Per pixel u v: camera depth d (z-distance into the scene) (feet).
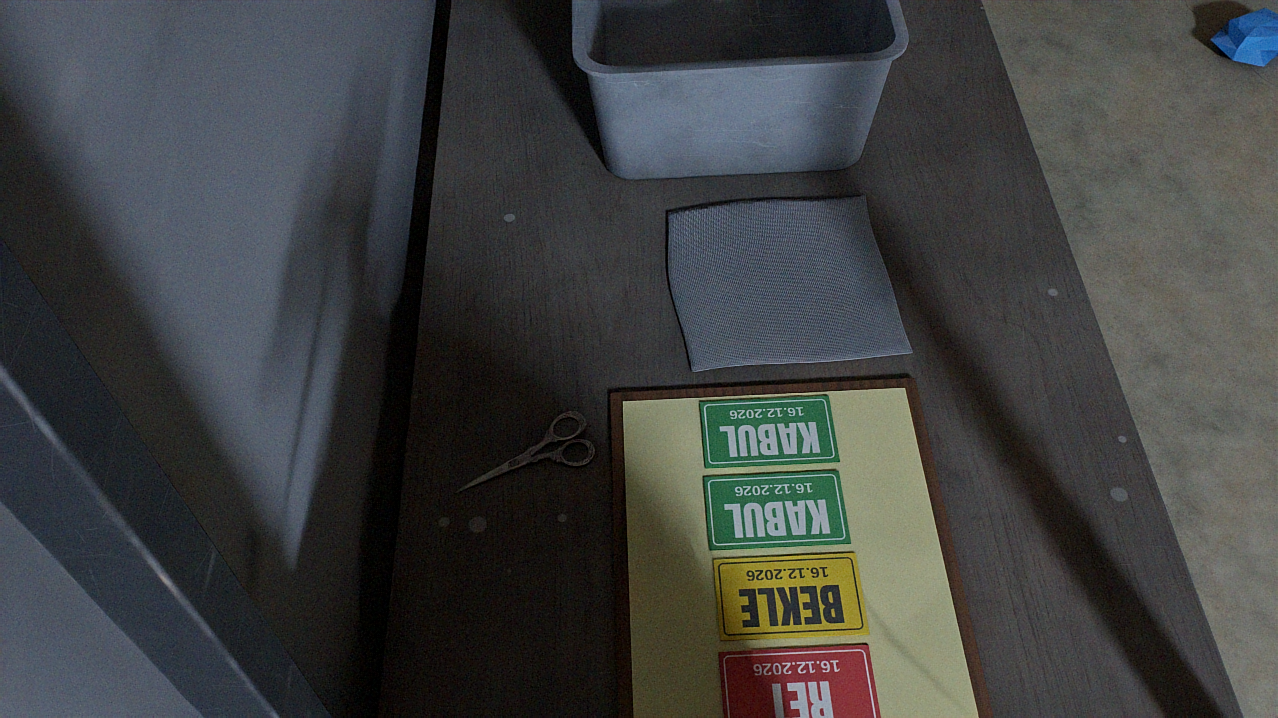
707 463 2.786
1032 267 3.162
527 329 3.085
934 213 3.299
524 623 2.568
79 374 1.045
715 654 2.494
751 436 2.829
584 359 3.017
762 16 3.869
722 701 2.428
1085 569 2.606
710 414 2.873
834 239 3.239
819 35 3.797
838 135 3.278
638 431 2.854
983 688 2.432
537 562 2.659
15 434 0.990
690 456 2.805
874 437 2.822
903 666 2.464
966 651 2.483
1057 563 2.617
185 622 1.296
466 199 3.395
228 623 1.379
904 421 2.848
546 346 3.047
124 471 1.125
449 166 3.483
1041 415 2.864
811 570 2.603
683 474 2.774
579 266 3.218
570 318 3.104
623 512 2.718
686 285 3.150
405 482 2.803
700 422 2.865
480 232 3.311
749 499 2.721
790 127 3.242
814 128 3.250
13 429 0.984
